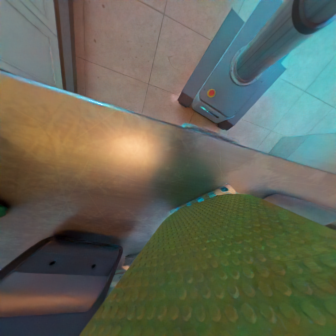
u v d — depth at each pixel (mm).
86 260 107
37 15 389
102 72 607
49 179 86
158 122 70
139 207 114
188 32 554
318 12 248
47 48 446
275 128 881
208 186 106
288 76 695
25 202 97
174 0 496
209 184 105
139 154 81
